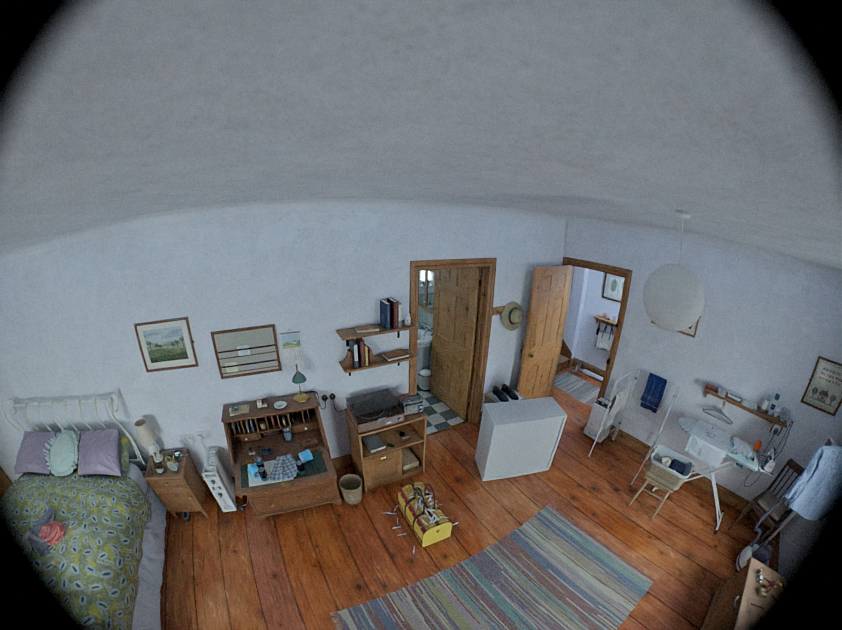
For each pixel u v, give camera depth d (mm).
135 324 1568
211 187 934
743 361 1586
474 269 3163
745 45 59
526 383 3587
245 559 1520
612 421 2955
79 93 101
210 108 276
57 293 1106
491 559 1747
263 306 2082
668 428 2352
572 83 238
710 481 1704
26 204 257
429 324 4560
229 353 2011
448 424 3577
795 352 1037
